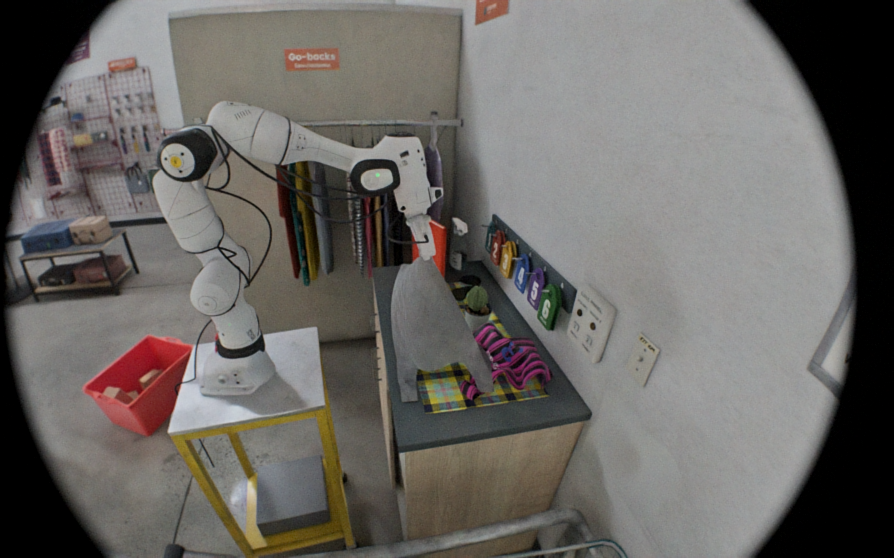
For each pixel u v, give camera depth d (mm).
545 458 1144
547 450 1123
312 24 1750
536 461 1142
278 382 1071
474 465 1080
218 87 1799
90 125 4011
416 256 1690
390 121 1772
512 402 1081
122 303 3082
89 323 2796
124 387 2069
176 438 906
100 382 1912
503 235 1517
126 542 1381
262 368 1058
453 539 897
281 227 2241
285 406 993
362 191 835
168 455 1826
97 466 1699
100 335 2670
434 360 1078
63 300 3077
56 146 3821
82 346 2537
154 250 4068
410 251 2258
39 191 4178
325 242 1788
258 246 2270
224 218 2141
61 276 3052
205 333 2768
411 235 2167
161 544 1414
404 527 1510
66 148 3909
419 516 1173
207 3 3714
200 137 700
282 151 770
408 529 1206
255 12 1666
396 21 1820
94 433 1880
